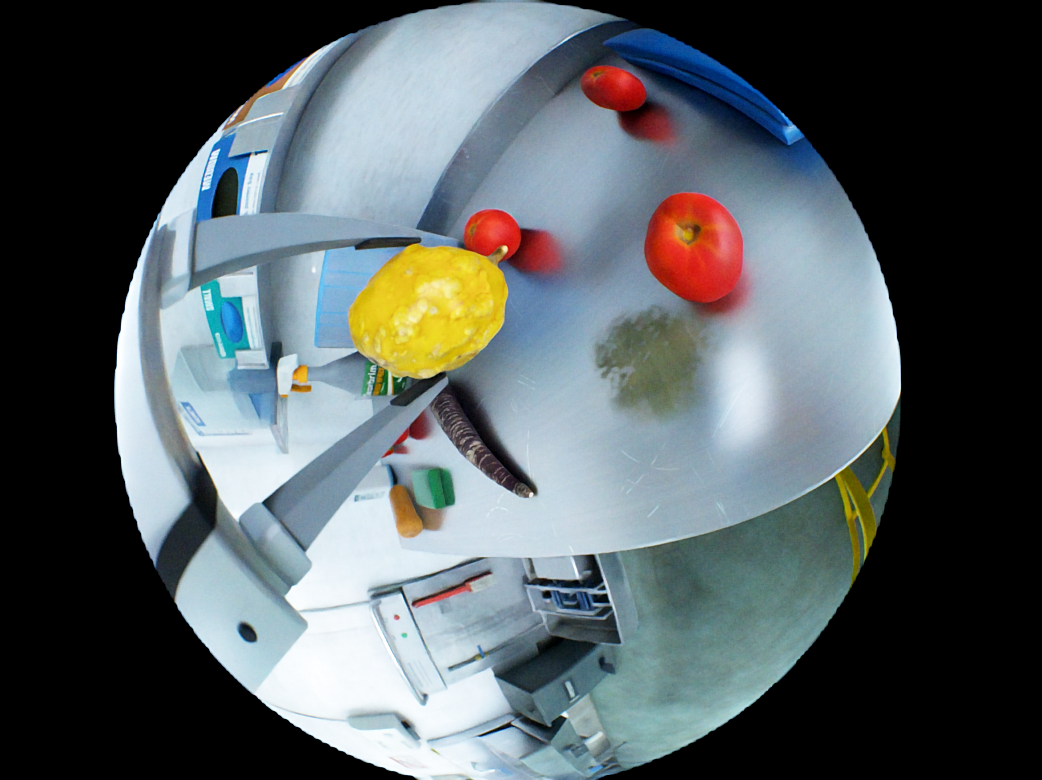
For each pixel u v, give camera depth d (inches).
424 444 19.73
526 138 10.43
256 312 11.96
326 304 9.48
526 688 29.50
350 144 8.62
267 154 4.61
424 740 18.12
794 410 3.99
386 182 11.93
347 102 5.94
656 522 6.89
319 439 42.22
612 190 7.44
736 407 5.28
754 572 22.89
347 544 38.41
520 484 11.08
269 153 4.64
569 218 9.03
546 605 49.77
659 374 6.95
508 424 12.13
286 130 4.56
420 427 20.21
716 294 4.48
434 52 4.62
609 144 7.07
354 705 18.75
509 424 12.07
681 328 6.38
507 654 39.84
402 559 42.59
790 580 16.76
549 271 9.99
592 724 33.57
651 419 7.19
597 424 8.64
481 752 17.92
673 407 6.67
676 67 2.37
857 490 4.72
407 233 3.92
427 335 4.07
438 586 41.70
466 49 4.87
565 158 8.77
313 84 2.94
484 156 11.89
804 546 16.83
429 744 16.79
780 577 18.66
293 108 3.41
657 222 4.61
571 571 41.40
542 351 10.45
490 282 4.65
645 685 30.72
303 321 18.95
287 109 3.03
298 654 20.64
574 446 9.37
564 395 9.68
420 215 14.67
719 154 4.12
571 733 22.15
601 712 36.28
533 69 6.59
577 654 37.98
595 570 43.87
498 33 3.80
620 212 7.38
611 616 39.78
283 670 15.38
